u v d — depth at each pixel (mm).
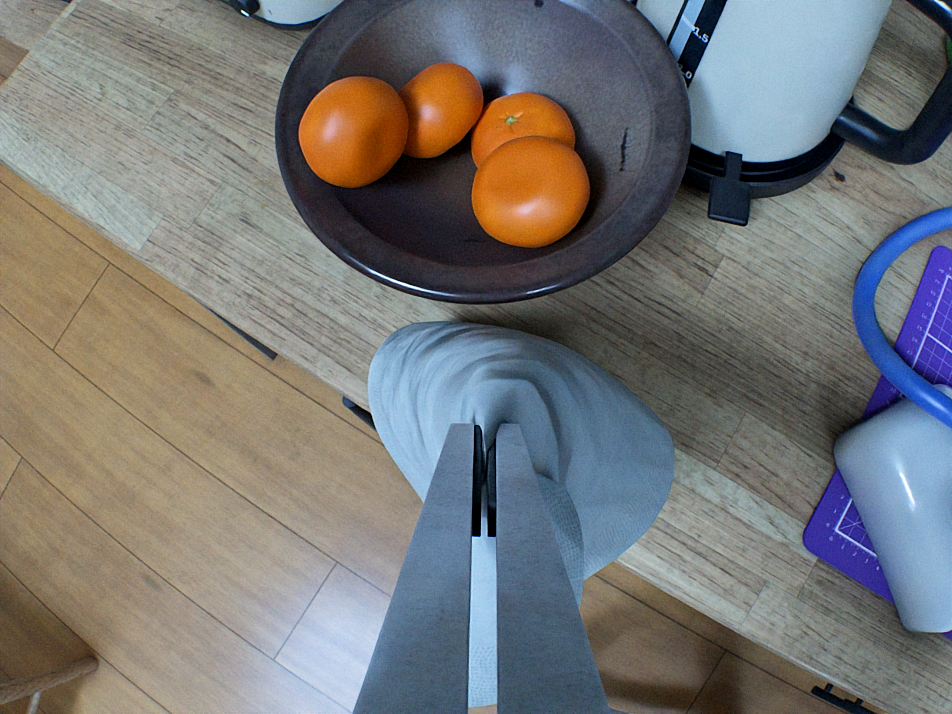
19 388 1429
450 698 120
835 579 426
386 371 368
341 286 484
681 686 1247
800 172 468
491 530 175
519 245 340
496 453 186
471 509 167
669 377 461
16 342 1453
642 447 309
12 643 1300
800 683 1234
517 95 370
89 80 535
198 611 1312
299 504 1353
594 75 381
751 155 451
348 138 319
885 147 418
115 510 1362
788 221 482
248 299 484
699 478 446
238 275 489
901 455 386
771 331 465
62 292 1474
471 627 211
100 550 1344
